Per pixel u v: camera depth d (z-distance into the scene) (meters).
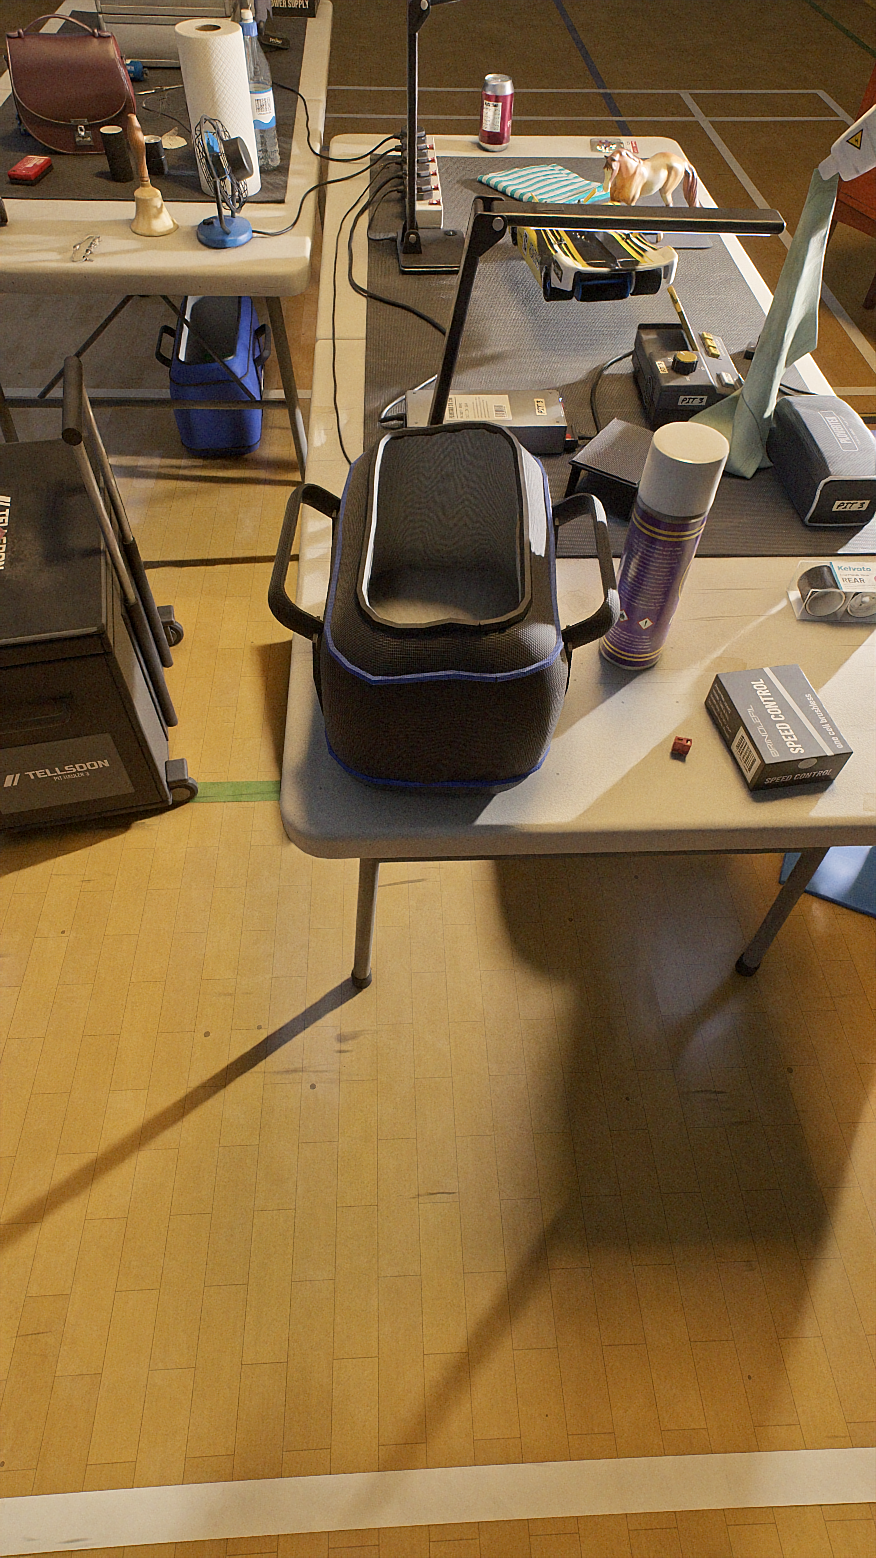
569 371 1.234
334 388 1.193
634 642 0.841
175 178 1.648
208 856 1.584
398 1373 1.112
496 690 0.641
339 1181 1.249
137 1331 1.134
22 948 1.463
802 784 0.784
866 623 0.921
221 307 2.522
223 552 2.131
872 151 0.800
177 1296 1.158
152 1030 1.380
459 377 1.217
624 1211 1.233
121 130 1.578
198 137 1.388
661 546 0.748
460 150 1.793
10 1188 1.235
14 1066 1.341
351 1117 1.304
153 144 1.616
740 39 5.159
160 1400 1.090
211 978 1.437
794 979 1.460
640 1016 1.413
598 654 0.883
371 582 0.927
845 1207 1.245
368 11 5.387
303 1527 1.020
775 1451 1.074
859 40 5.171
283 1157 1.267
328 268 1.435
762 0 5.744
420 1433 1.075
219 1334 1.133
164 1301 1.154
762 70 4.780
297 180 1.670
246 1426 1.076
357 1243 1.201
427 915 1.519
